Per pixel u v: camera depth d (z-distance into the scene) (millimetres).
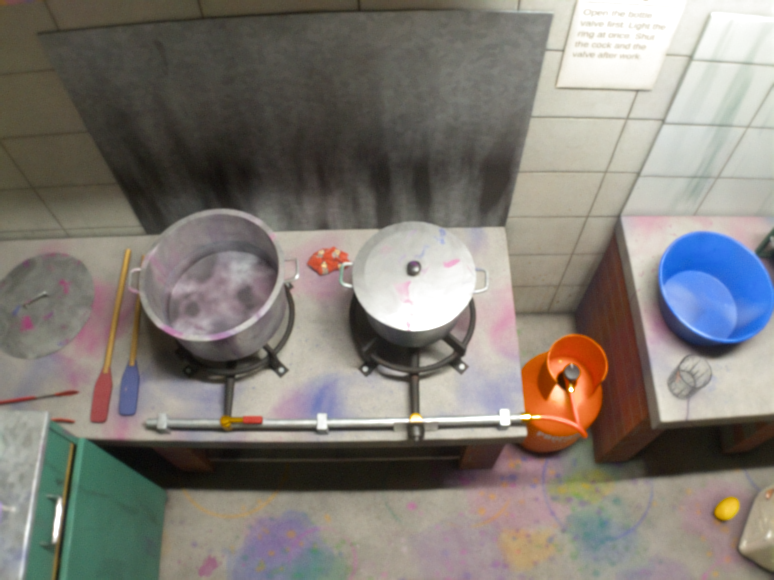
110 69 1286
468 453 1899
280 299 1500
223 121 1445
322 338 1691
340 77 1343
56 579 1508
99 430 1567
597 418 2073
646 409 1645
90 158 1538
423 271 1465
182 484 2055
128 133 1461
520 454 2109
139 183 1628
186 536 1976
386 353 1672
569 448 2116
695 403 1542
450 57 1301
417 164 1602
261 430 1575
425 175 1641
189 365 1647
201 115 1424
